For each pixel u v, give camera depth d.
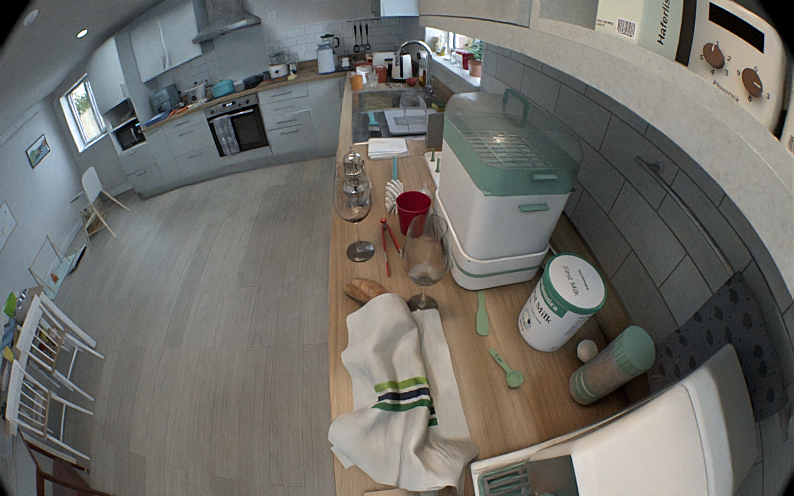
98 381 1.172
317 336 1.534
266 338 1.519
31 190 1.294
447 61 1.407
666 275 0.344
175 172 2.508
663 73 0.098
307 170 2.687
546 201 0.446
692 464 0.091
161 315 1.593
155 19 1.297
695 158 0.089
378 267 0.663
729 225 0.194
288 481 1.017
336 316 0.580
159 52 1.611
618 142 0.415
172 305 1.653
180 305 1.655
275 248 1.987
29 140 1.009
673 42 0.106
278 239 2.047
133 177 2.356
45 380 0.980
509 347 0.523
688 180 0.266
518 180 0.405
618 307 0.468
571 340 0.520
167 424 1.110
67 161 2.001
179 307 1.644
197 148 2.381
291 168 2.738
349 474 0.380
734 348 0.143
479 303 0.588
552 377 0.473
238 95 2.076
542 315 0.455
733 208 0.181
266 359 1.434
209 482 0.945
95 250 2.115
